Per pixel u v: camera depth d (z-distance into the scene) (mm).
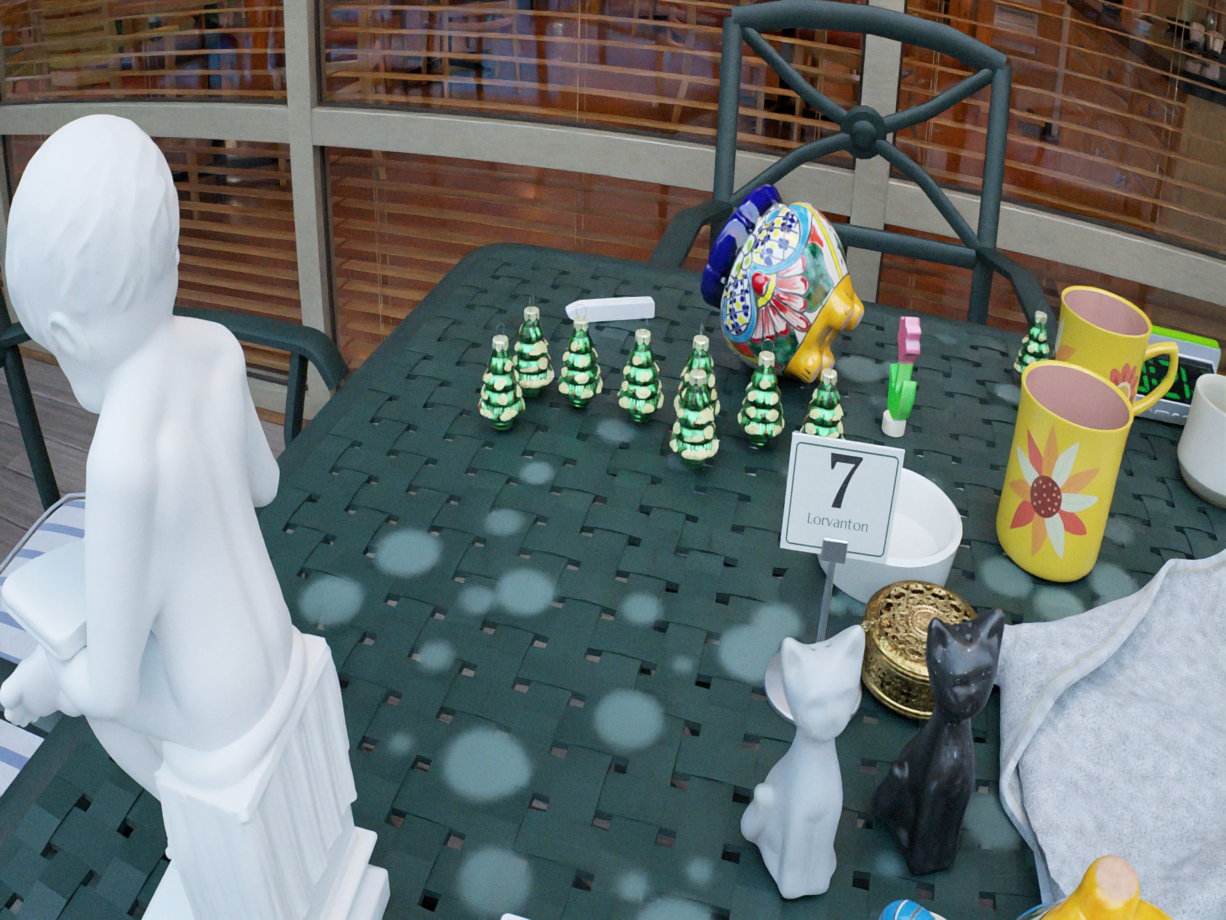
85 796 431
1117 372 690
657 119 4646
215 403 273
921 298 1871
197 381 266
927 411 795
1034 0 5100
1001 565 622
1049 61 5236
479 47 5488
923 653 504
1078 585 608
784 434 753
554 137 1825
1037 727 463
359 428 734
